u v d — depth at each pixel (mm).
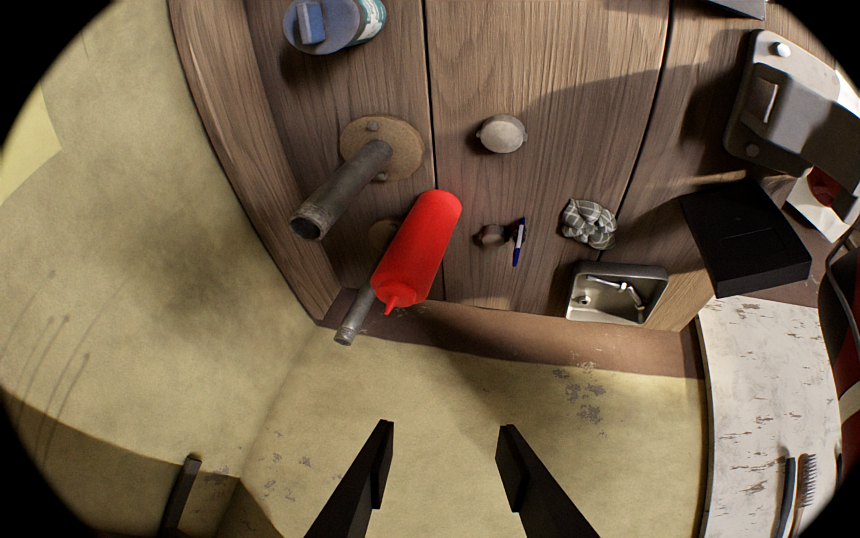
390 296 315
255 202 367
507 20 220
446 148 353
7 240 99
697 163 285
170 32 173
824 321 208
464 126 326
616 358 539
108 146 177
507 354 559
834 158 142
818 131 144
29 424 100
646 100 250
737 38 156
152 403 261
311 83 306
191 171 283
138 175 221
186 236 300
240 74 271
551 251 448
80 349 180
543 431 458
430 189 406
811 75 132
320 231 259
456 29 236
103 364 205
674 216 349
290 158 404
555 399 495
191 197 294
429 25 236
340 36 208
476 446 447
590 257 440
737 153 246
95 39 99
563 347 563
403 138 340
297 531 340
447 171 379
